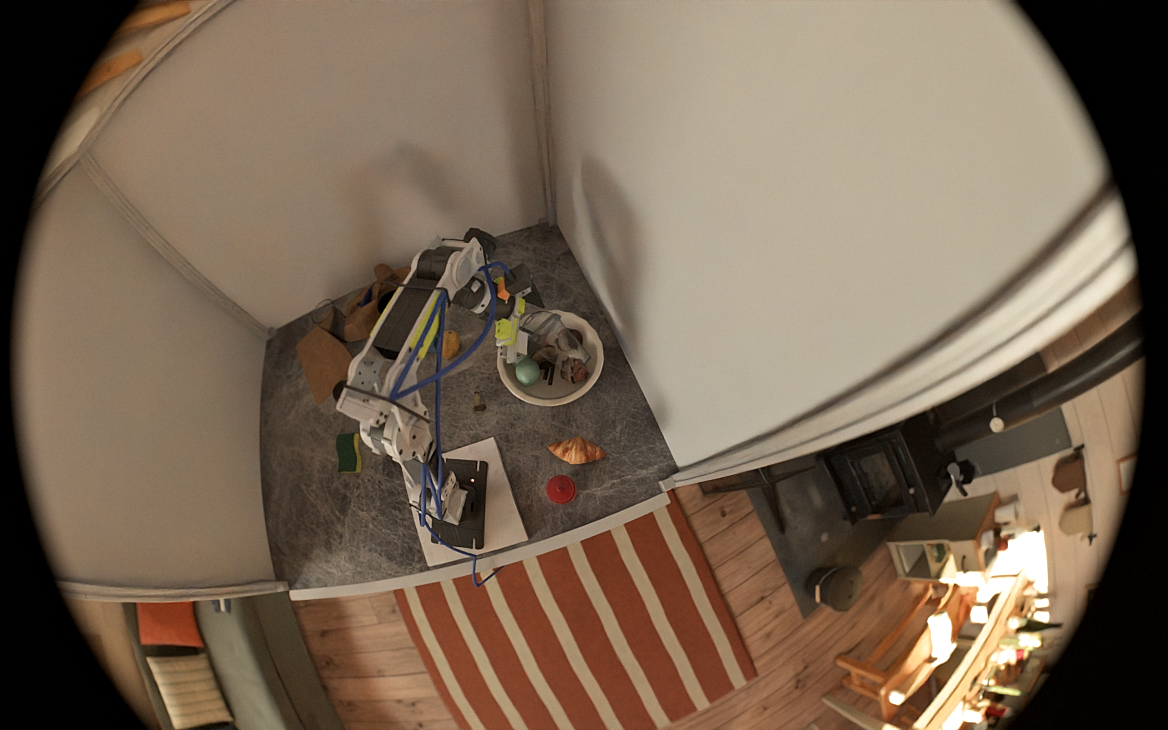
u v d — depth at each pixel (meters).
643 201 0.470
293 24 0.248
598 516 0.687
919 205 0.114
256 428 0.735
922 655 0.510
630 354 0.812
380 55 0.417
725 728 0.809
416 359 0.381
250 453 0.671
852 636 0.945
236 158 0.405
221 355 0.641
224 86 0.252
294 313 0.910
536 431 0.774
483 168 0.808
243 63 0.244
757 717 0.814
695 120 0.280
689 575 1.213
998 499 0.608
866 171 0.141
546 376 0.822
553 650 1.069
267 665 0.597
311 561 0.594
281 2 0.189
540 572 1.236
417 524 0.652
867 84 0.103
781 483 1.376
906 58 0.068
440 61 0.493
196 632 0.482
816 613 1.054
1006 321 0.067
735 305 0.355
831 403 0.248
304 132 0.473
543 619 1.138
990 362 0.080
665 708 0.904
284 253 0.707
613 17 0.289
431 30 0.417
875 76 0.095
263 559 0.544
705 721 0.847
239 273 0.653
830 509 1.291
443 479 0.502
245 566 0.467
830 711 0.730
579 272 0.983
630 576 1.226
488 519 0.666
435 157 0.716
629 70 0.332
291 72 0.336
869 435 1.093
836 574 0.958
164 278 0.410
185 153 0.291
